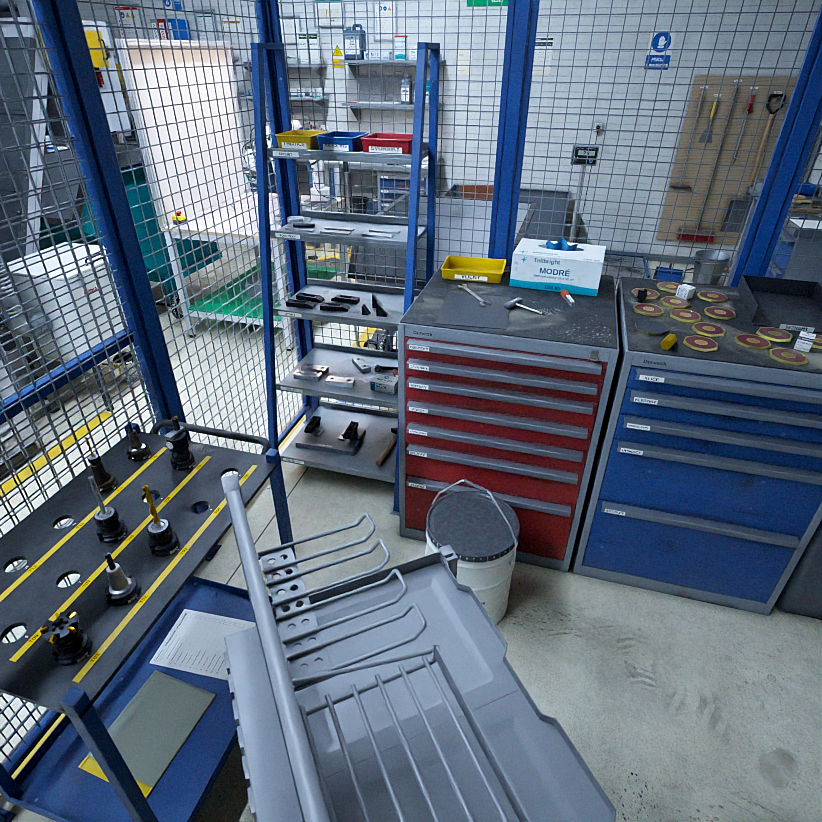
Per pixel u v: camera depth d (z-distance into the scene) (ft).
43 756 5.048
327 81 18.414
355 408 9.885
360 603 3.697
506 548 6.037
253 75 6.728
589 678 6.192
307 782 1.711
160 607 3.791
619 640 6.591
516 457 6.691
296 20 17.709
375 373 8.680
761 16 14.587
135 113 10.877
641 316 6.320
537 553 7.418
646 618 6.847
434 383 6.386
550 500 6.888
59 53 4.420
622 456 6.271
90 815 4.659
